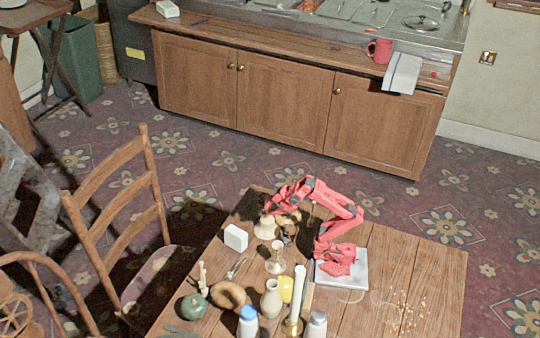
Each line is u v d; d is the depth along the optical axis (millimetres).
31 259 1198
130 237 1581
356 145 2761
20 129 2686
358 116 2642
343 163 2964
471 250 2442
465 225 2585
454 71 2301
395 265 1395
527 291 2250
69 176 2773
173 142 3081
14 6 2737
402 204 2699
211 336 1190
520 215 2666
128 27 3233
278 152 3042
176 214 2562
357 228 1508
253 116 2948
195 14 2652
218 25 2541
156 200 1665
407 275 1367
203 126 3242
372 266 1388
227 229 1387
